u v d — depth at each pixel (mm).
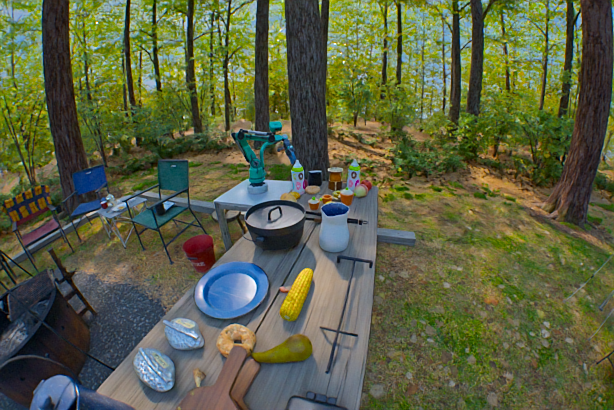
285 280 617
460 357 875
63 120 1880
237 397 277
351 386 316
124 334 910
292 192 1165
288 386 316
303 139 2677
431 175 4165
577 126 1742
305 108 2513
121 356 764
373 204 1102
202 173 4455
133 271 1482
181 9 8199
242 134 1180
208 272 589
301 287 529
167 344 361
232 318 445
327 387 316
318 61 2321
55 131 1822
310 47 2209
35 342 349
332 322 468
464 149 5955
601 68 1059
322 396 280
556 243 1677
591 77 1255
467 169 4751
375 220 943
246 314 481
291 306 464
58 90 1644
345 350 395
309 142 2692
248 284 578
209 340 396
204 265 1572
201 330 418
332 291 565
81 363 585
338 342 415
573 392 374
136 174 4554
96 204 1963
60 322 568
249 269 620
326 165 2885
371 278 608
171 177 1925
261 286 555
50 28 1099
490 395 610
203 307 465
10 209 887
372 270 641
